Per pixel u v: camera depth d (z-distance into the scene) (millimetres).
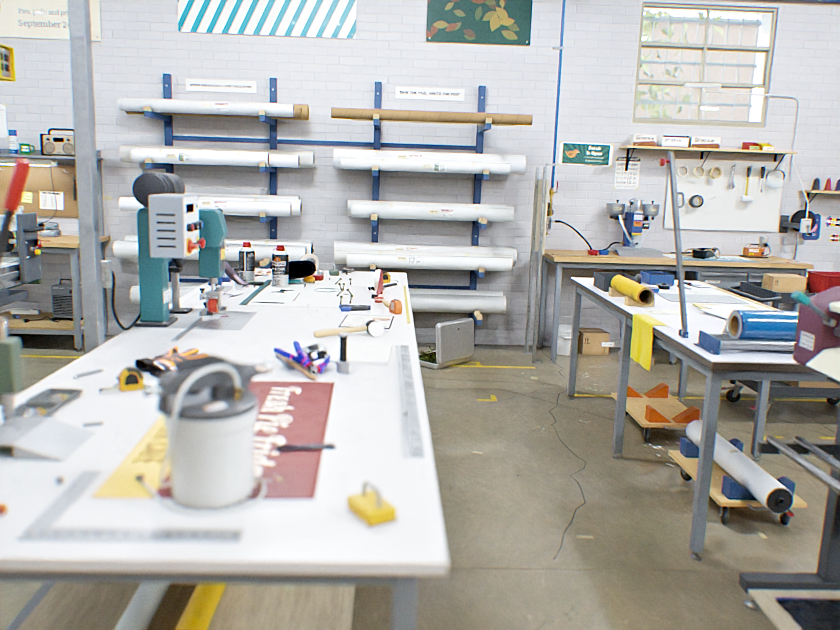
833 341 2646
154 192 3150
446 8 6534
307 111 6473
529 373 6103
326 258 6904
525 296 7034
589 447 4469
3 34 6447
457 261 6371
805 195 6632
